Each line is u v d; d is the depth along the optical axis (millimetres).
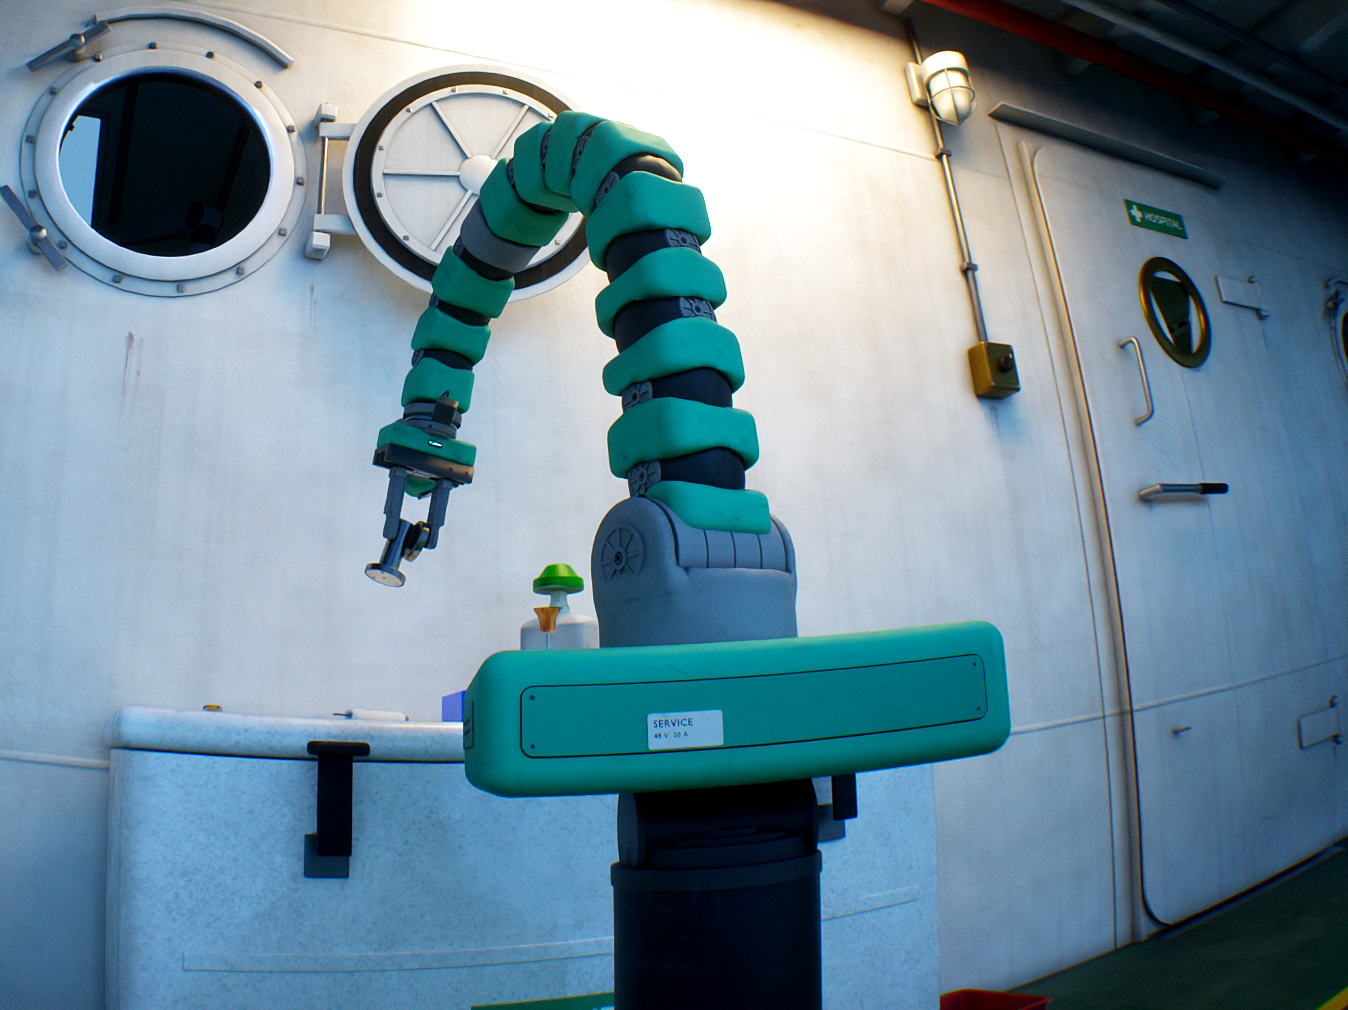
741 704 668
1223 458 2345
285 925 929
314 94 1976
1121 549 2091
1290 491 2402
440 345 1314
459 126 1911
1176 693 1975
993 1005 1453
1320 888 1614
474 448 1307
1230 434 2394
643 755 654
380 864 986
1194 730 1948
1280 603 2212
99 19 1879
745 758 653
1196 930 1648
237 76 1922
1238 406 2454
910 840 1165
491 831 1035
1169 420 2322
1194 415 2367
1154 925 1719
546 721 662
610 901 1034
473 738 719
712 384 926
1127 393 2304
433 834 1016
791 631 814
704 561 832
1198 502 2244
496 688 675
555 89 1960
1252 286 2691
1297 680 2126
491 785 651
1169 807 1839
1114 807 1847
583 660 685
